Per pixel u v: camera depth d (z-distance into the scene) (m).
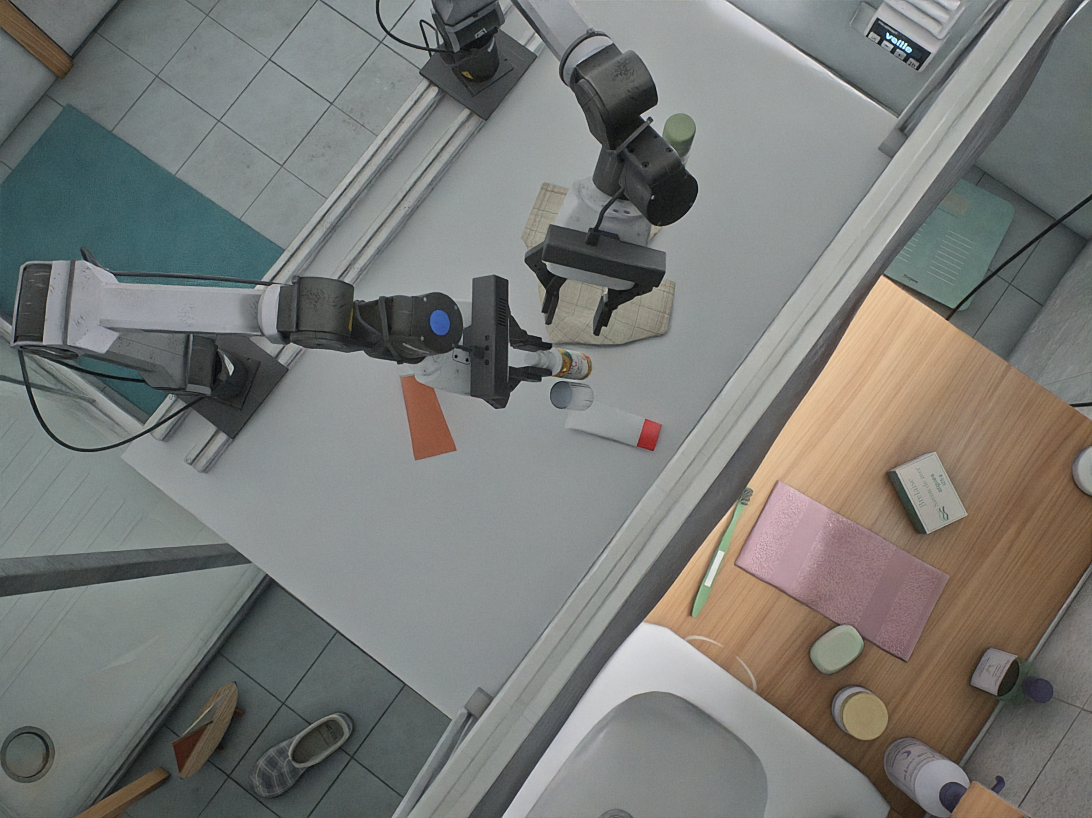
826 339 0.641
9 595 1.027
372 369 1.287
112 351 0.964
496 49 1.258
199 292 0.803
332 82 2.161
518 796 1.126
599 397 1.278
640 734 1.254
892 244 0.670
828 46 2.084
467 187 1.318
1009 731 1.098
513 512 1.259
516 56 1.303
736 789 1.221
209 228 2.114
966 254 2.067
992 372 1.201
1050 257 2.088
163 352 1.048
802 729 1.134
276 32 2.179
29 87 2.119
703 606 1.168
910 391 1.199
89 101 2.163
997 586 1.167
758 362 0.588
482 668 1.234
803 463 1.189
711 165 1.317
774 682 1.155
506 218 1.311
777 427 0.601
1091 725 0.969
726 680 1.140
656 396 1.277
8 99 2.089
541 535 1.255
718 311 1.291
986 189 2.110
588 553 1.251
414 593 1.247
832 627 1.163
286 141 2.145
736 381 0.586
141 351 1.010
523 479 1.265
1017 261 2.088
